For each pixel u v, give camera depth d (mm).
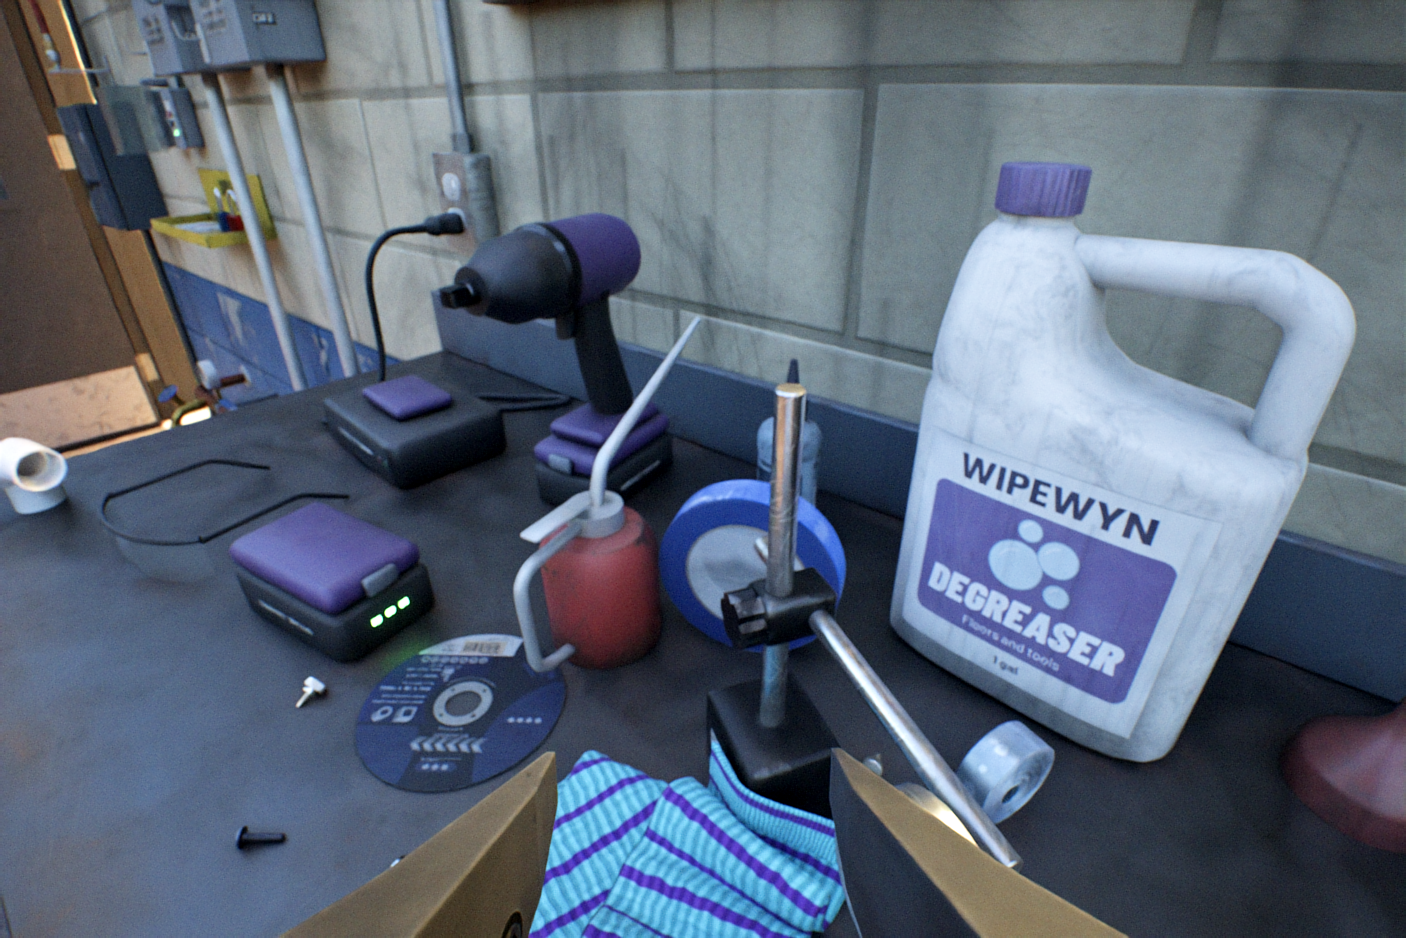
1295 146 357
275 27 892
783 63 527
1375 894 305
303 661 446
